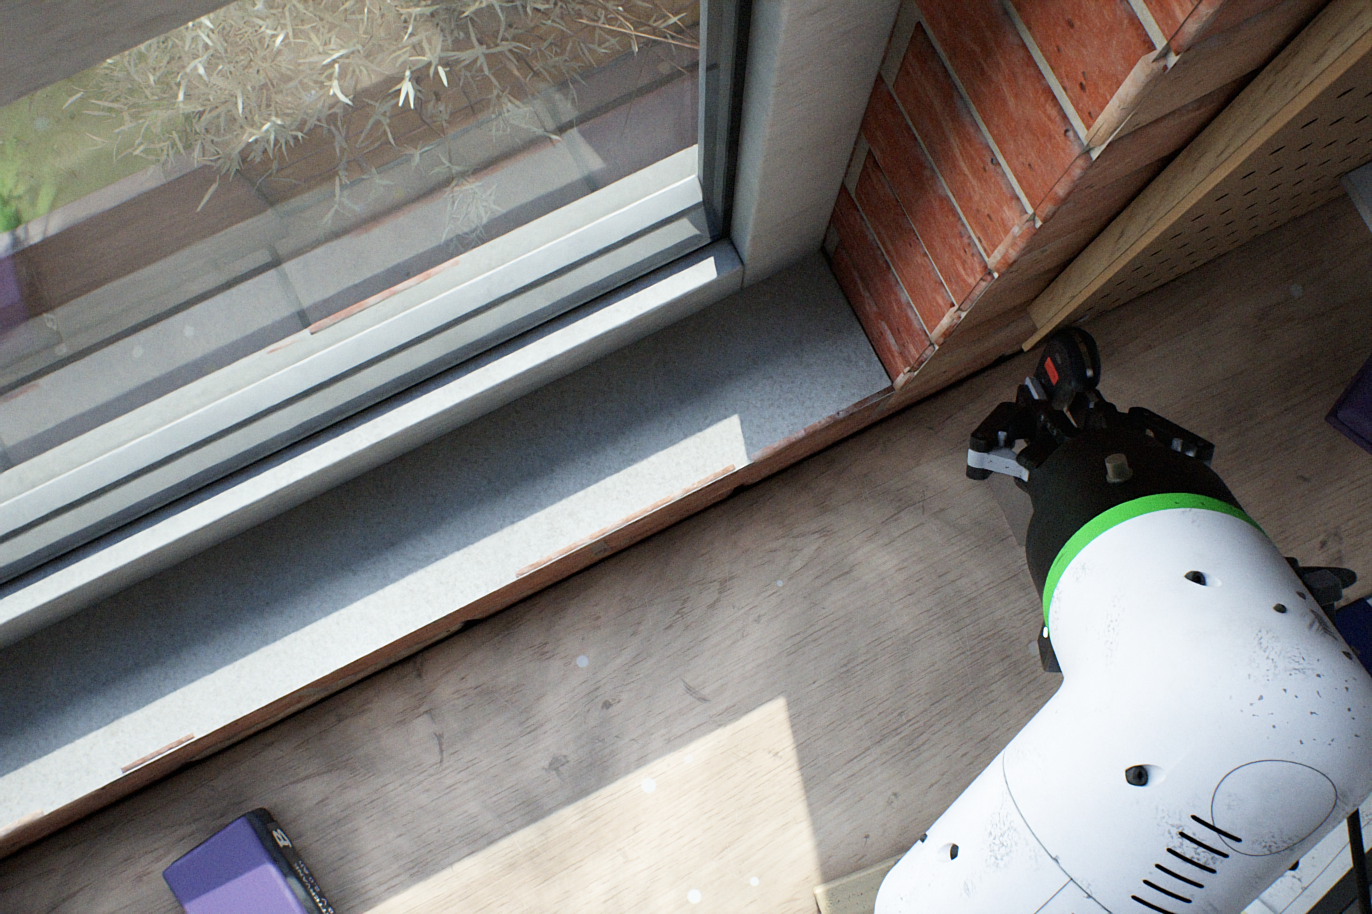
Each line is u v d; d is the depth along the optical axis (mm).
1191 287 1025
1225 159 476
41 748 842
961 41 517
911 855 562
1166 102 438
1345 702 454
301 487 826
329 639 856
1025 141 505
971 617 983
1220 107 492
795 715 970
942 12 521
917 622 982
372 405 815
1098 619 525
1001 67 494
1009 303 731
